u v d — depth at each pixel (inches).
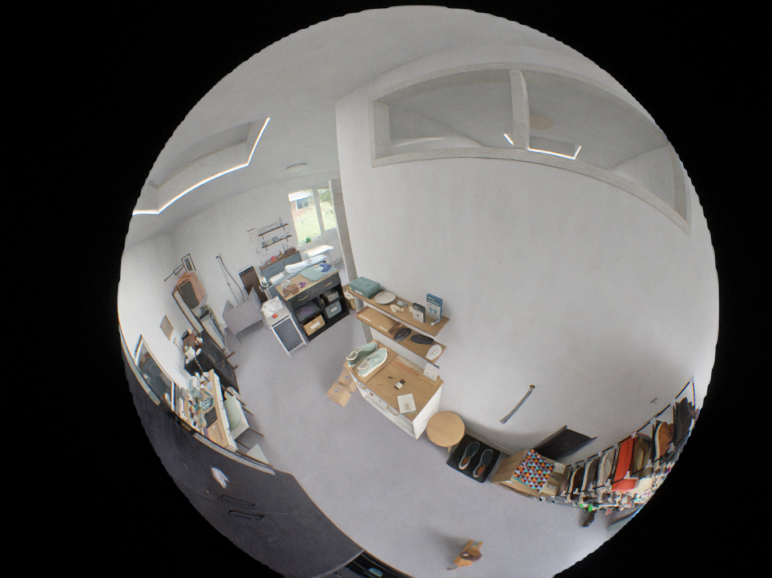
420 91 17.83
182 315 54.45
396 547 26.41
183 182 18.93
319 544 15.31
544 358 27.90
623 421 18.97
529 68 6.44
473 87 20.05
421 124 40.80
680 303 7.43
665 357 10.73
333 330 113.14
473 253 27.48
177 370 31.43
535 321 26.15
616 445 18.77
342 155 31.54
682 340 7.42
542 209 17.98
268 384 77.76
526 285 24.51
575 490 21.98
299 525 18.48
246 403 65.71
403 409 44.14
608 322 17.85
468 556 19.51
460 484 46.58
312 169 110.26
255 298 105.50
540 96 16.16
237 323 92.09
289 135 33.64
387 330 47.35
